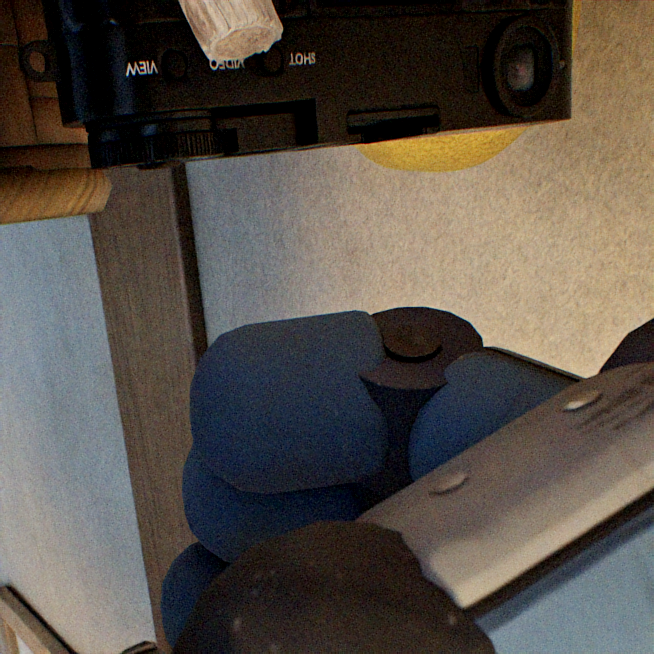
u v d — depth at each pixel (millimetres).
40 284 878
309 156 462
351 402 82
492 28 183
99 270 708
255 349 83
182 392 637
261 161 500
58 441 964
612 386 53
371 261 442
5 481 1218
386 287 438
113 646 989
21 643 1346
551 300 355
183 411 644
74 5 152
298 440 83
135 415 723
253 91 164
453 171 381
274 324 86
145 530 773
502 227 366
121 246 660
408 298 426
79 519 973
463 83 184
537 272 357
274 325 85
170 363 641
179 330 615
